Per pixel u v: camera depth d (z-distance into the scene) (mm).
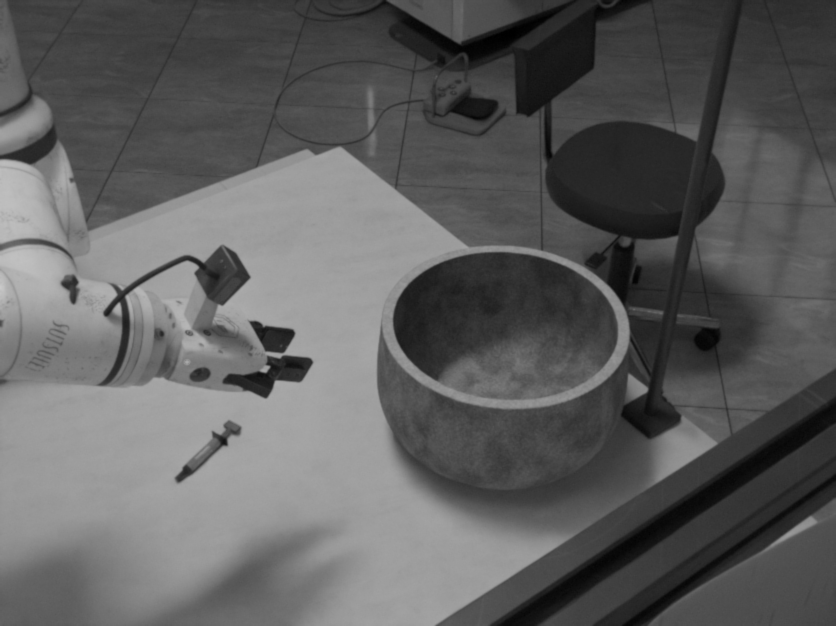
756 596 513
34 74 3644
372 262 1777
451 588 1316
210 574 1329
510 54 3768
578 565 482
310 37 3849
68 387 1562
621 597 470
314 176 1958
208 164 3256
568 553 487
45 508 1401
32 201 1090
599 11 3985
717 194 2299
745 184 3199
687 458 1471
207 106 3501
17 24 3906
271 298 1709
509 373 1564
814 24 3948
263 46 3798
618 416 1405
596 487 1433
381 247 1807
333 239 1822
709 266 2915
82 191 3150
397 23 3905
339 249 1802
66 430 1501
